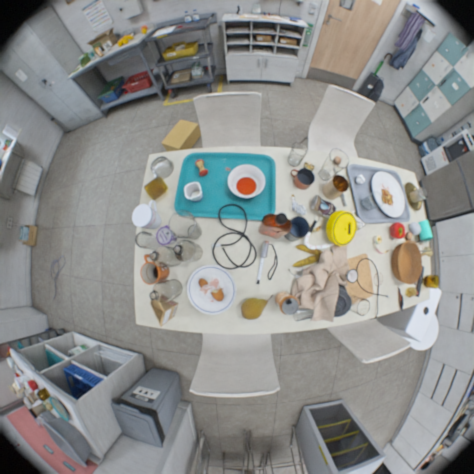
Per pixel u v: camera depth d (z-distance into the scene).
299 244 0.626
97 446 0.311
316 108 1.608
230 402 1.148
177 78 1.467
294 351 1.228
